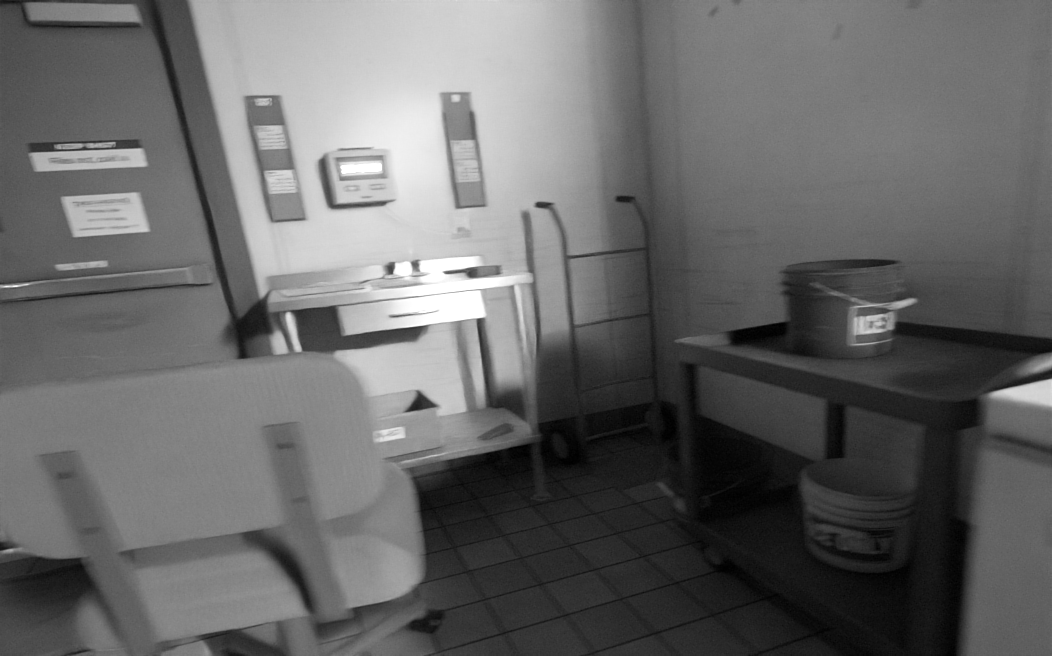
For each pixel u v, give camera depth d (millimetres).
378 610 1651
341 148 2107
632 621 1519
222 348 2264
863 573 1428
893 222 1610
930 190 1503
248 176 2102
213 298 2218
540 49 2324
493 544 1942
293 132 2116
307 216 2190
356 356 2355
